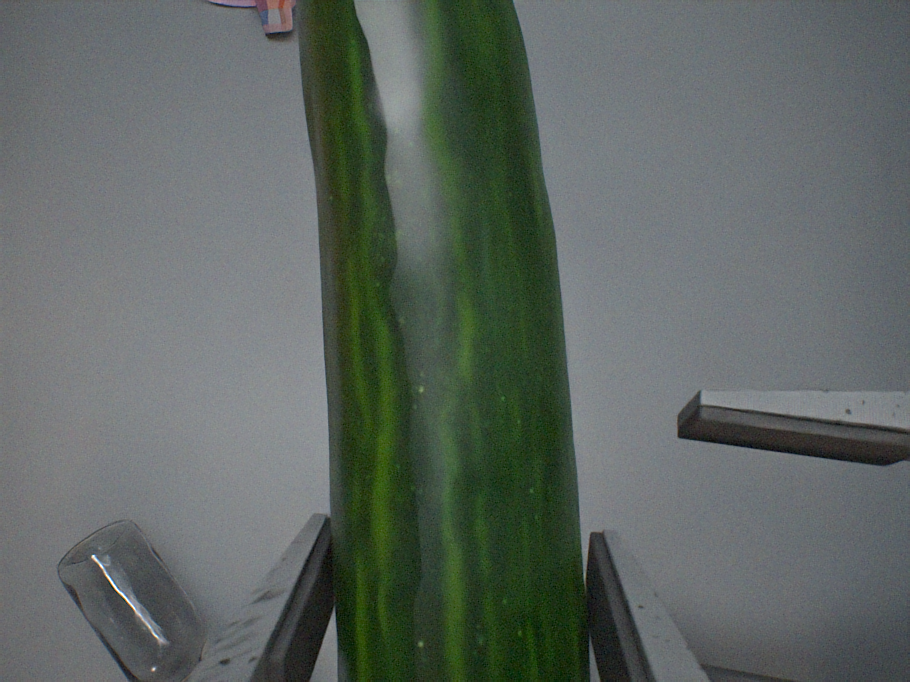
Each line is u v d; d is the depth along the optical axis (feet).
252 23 1.452
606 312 1.292
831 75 1.504
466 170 0.278
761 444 0.334
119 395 1.186
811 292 1.332
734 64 1.497
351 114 0.278
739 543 1.172
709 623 1.127
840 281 1.343
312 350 1.233
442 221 0.272
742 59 1.502
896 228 1.390
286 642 0.258
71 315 1.226
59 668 1.048
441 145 0.275
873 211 1.399
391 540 0.267
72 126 1.347
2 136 1.331
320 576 0.309
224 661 0.239
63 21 1.425
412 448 0.266
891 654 1.129
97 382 1.191
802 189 1.405
